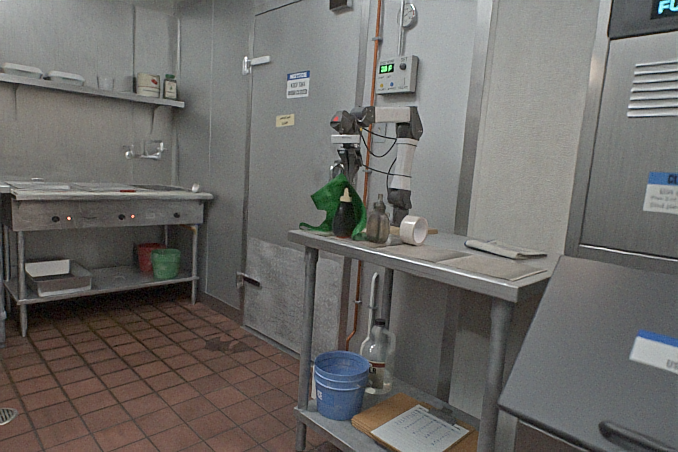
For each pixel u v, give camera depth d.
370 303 2.113
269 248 2.724
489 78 1.657
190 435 1.781
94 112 3.191
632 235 0.878
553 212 1.521
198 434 1.791
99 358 2.386
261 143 2.726
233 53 2.895
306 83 2.397
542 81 1.524
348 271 2.242
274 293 2.712
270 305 2.749
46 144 3.016
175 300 3.416
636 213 0.871
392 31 1.968
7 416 1.822
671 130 0.825
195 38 3.245
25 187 2.699
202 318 3.074
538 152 1.546
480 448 1.127
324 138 2.320
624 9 0.869
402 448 1.411
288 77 2.503
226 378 2.260
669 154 0.829
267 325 2.784
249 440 1.775
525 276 1.078
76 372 2.221
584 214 0.945
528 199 1.580
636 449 0.676
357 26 2.113
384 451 1.448
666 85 0.826
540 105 1.533
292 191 2.535
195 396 2.072
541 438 0.791
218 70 3.040
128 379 2.186
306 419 1.619
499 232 1.663
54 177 3.078
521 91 1.577
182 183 3.525
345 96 2.195
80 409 1.909
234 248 3.018
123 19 3.234
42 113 2.975
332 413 1.603
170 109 3.571
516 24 1.577
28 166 2.964
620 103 0.880
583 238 0.941
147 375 2.238
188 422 1.867
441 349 1.869
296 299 2.560
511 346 1.654
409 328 1.990
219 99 3.052
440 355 1.880
